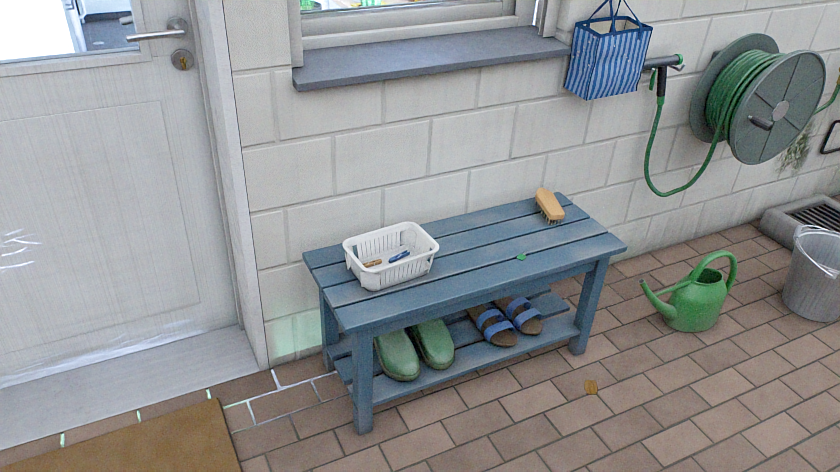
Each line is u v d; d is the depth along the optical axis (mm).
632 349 2215
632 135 2264
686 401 2033
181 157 1817
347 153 1770
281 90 1585
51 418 1869
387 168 1859
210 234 1991
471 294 1722
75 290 1884
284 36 1517
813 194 3084
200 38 1628
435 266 1804
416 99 1777
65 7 2995
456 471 1783
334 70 1629
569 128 2105
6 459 1752
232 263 2042
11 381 1952
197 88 1733
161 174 1814
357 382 1741
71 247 1809
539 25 1991
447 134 1891
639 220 2556
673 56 2074
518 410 1973
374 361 1955
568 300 2424
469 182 2033
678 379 2107
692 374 2129
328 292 1690
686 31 2110
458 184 2017
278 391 1992
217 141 1768
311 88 1575
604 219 2450
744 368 2163
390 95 1733
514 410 1972
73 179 1711
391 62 1696
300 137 1678
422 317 1728
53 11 2695
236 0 1425
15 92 1543
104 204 1786
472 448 1849
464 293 1712
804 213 2813
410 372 1865
